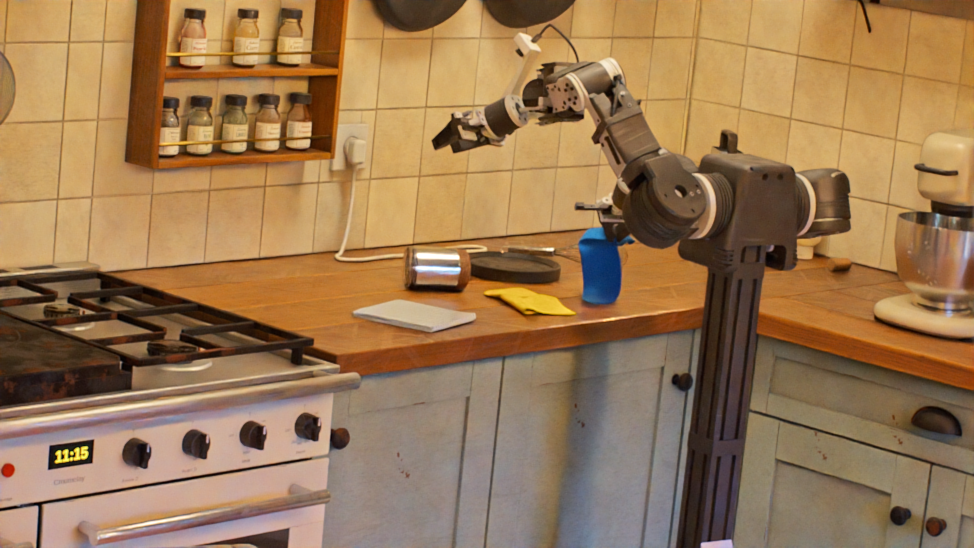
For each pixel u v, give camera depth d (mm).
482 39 4884
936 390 4344
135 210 4336
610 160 3881
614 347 4437
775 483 4600
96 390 3577
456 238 4940
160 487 3654
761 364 4594
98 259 4297
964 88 4926
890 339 4408
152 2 4220
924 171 4443
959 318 4467
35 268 4164
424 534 4181
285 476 3836
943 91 4960
